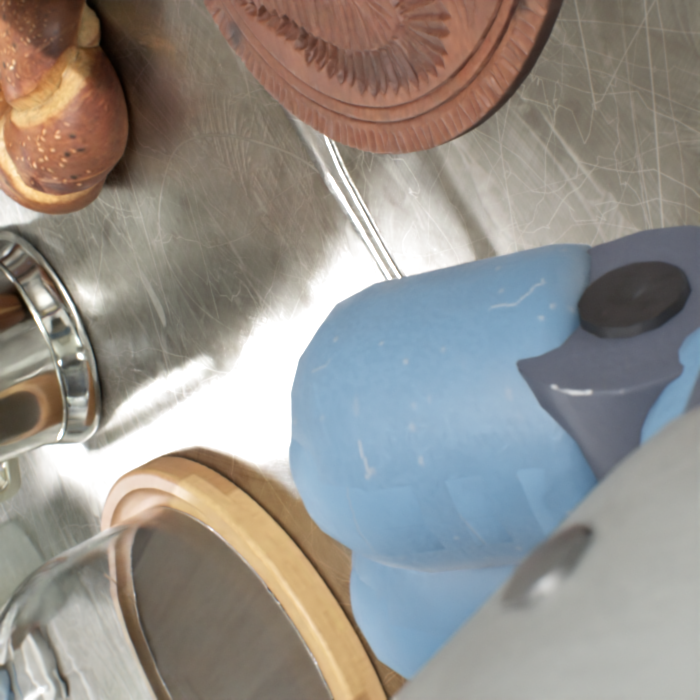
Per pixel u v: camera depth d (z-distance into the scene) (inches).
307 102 9.41
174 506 21.40
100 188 19.73
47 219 22.36
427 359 2.38
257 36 9.59
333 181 14.62
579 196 12.53
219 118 16.99
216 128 17.13
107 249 20.96
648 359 2.14
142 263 20.18
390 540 2.47
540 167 12.79
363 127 9.01
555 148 12.55
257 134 16.44
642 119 11.60
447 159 13.81
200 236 18.48
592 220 12.51
